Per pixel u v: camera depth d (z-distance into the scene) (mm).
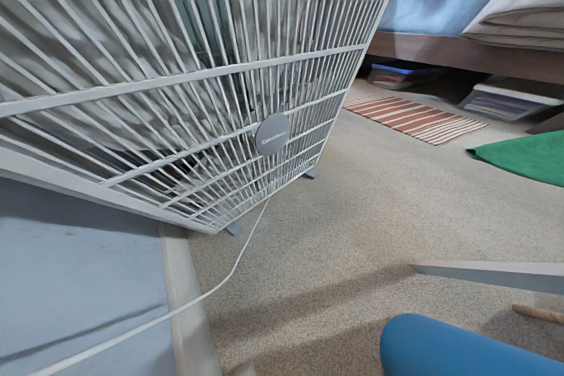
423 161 608
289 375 246
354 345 269
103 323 158
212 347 262
